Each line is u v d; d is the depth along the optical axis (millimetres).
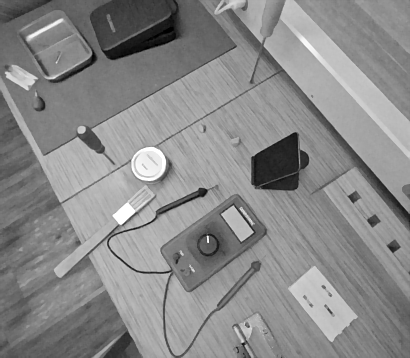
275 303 445
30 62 563
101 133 524
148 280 454
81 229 475
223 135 524
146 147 484
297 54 452
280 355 425
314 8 421
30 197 1383
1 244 1321
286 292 450
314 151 516
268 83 556
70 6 602
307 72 456
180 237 437
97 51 571
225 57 572
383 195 494
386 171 426
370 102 396
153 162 477
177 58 567
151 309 442
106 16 546
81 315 1239
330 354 426
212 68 564
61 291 1265
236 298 447
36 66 535
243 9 507
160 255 464
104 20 545
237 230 440
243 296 448
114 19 541
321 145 520
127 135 523
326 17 412
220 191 495
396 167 405
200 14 598
